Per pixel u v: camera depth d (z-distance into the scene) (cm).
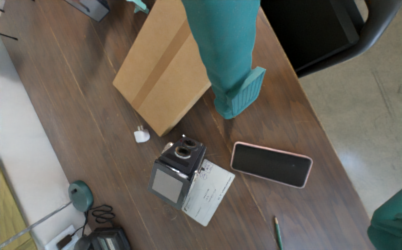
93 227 53.4
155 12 23.8
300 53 24.1
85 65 39.7
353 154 77.8
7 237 37.6
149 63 25.7
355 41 16.3
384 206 5.0
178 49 23.1
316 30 19.7
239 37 5.6
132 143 37.6
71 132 48.3
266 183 25.8
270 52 22.2
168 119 26.1
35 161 51.1
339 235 22.8
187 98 24.0
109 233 43.9
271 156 23.7
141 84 27.2
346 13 16.0
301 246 25.3
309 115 21.6
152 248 41.8
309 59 22.9
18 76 58.0
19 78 58.0
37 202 47.1
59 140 52.3
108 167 43.5
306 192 23.6
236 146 25.8
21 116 53.2
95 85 39.5
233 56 6.2
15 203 41.3
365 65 70.2
